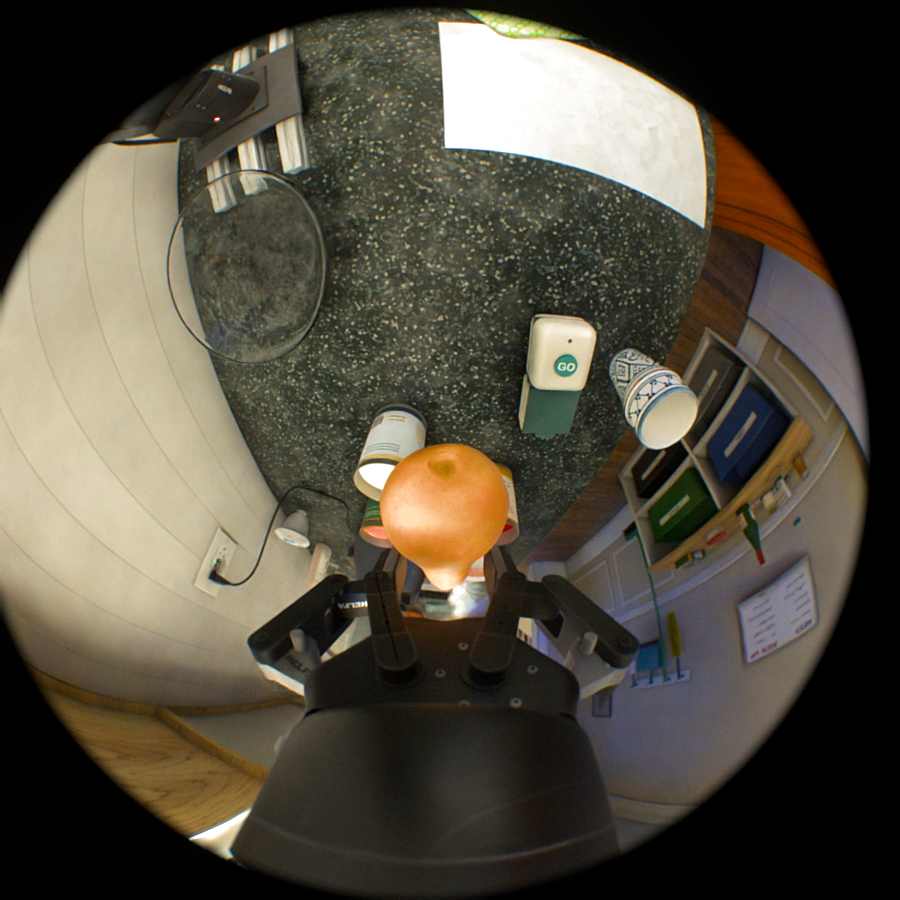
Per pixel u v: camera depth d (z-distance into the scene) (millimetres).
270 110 76
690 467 1033
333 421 397
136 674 138
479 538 115
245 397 377
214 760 117
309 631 87
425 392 345
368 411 377
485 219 190
